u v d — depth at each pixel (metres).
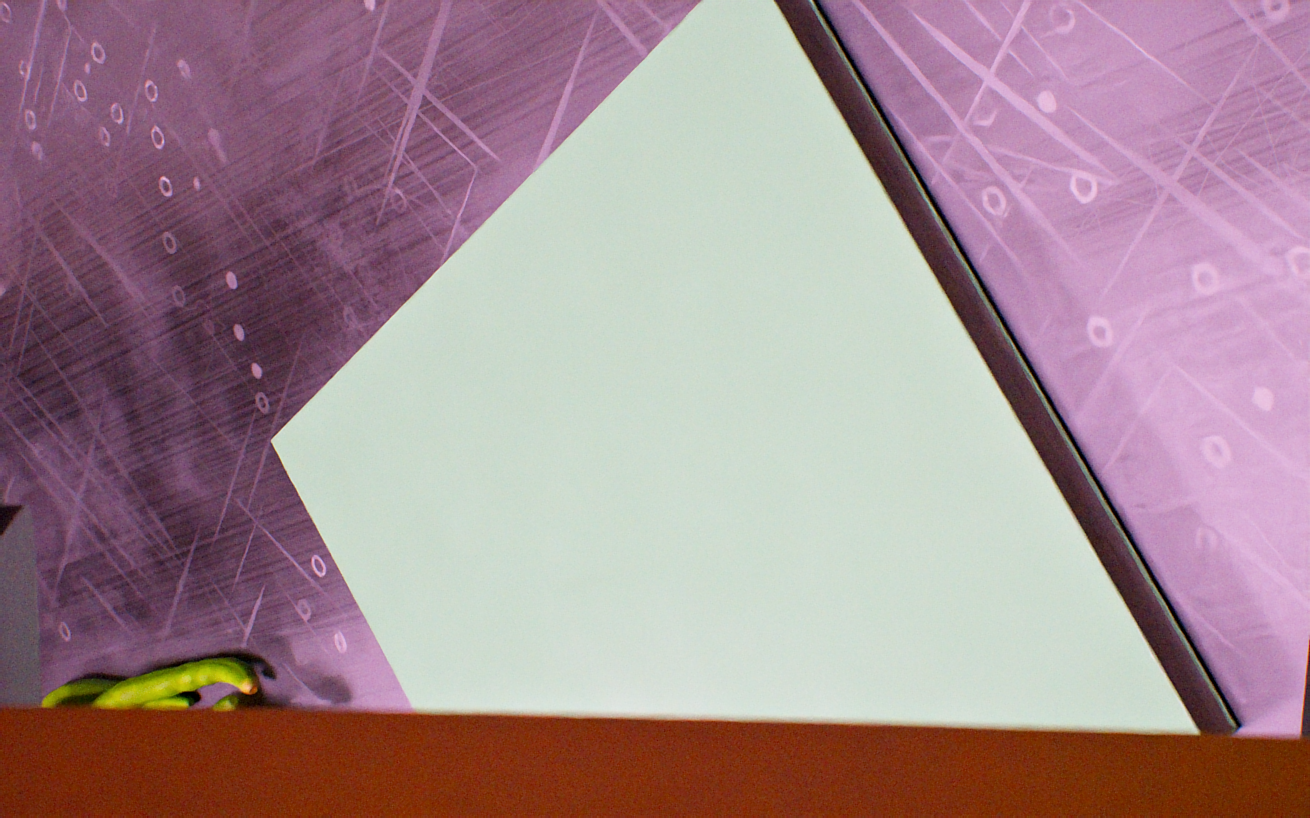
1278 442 0.486
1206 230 0.484
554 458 0.622
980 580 0.534
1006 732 0.115
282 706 0.763
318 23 0.656
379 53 0.643
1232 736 0.115
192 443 0.756
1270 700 0.505
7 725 0.114
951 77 0.516
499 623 0.656
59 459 0.814
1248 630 0.504
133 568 0.801
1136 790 0.110
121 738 0.113
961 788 0.109
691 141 0.557
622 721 0.115
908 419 0.536
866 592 0.559
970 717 0.548
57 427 0.809
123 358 0.770
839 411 0.549
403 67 0.637
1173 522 0.509
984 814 0.107
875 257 0.529
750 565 0.583
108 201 0.751
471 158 0.629
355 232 0.671
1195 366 0.494
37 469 0.826
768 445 0.568
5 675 0.175
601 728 0.114
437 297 0.636
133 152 0.734
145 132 0.727
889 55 0.526
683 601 0.603
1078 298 0.510
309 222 0.684
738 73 0.542
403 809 0.107
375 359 0.661
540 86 0.604
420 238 0.652
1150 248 0.494
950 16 0.512
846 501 0.556
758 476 0.573
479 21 0.612
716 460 0.581
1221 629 0.508
